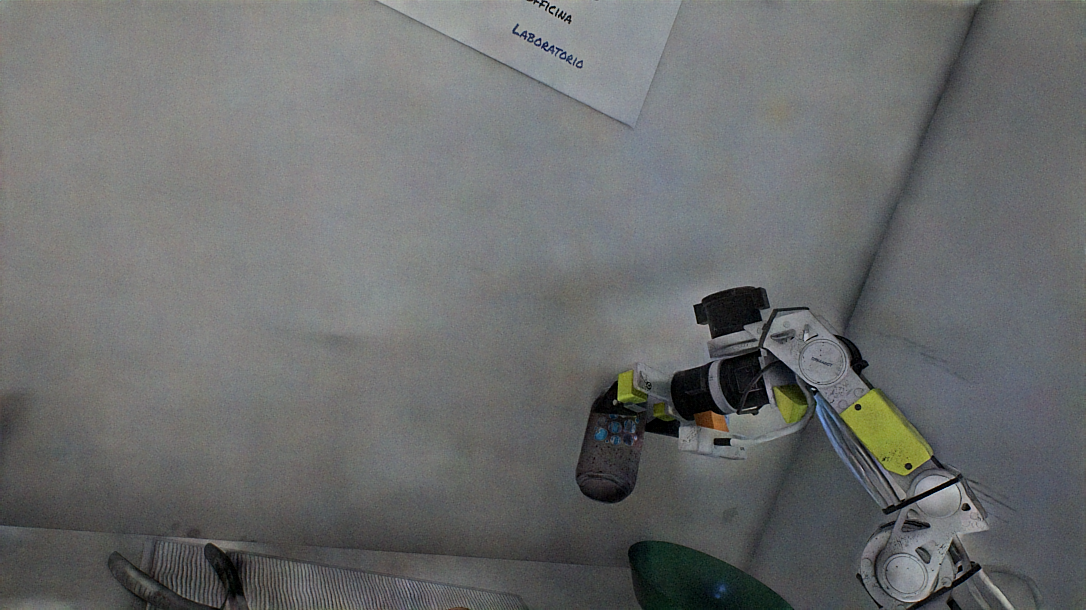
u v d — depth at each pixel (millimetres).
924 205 1304
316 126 824
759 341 805
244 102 784
